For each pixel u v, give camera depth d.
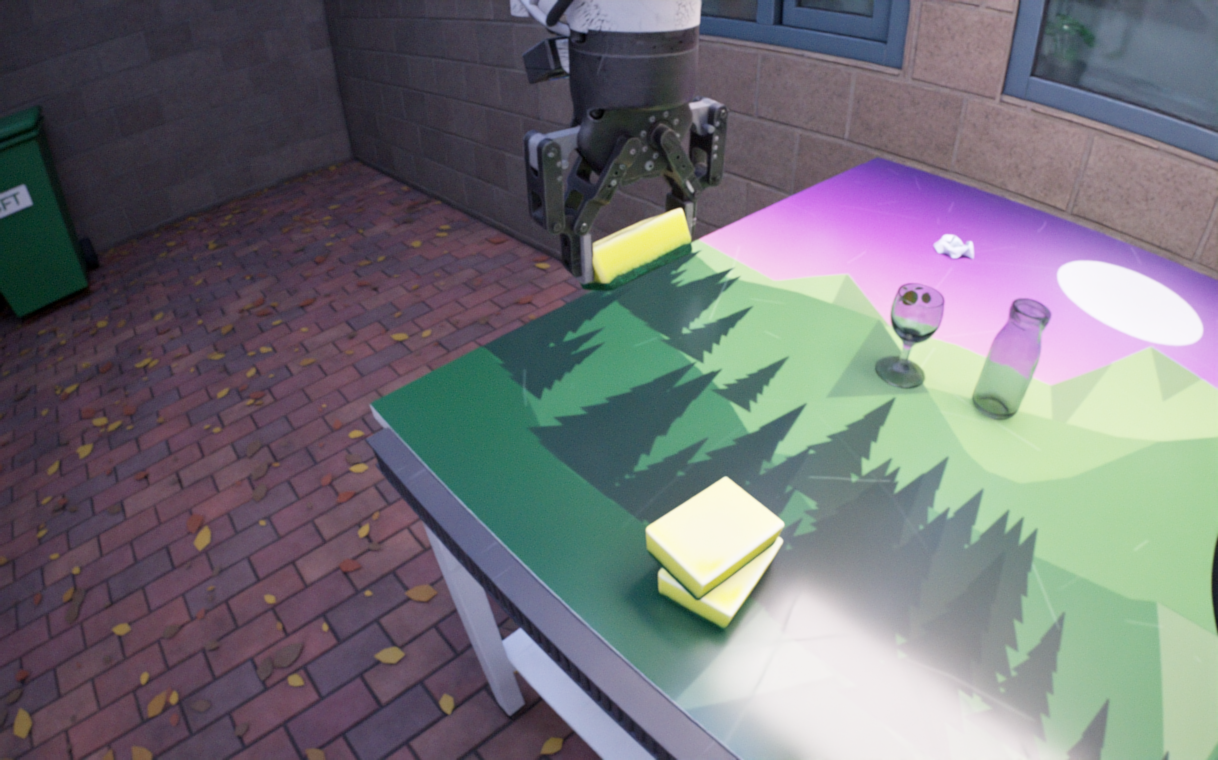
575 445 0.655
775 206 1.152
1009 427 0.651
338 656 1.313
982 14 1.155
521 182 2.801
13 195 2.259
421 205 3.471
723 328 0.824
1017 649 0.437
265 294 2.711
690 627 0.481
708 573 0.453
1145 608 0.448
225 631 1.343
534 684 1.055
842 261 0.973
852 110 1.510
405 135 3.495
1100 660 0.417
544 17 0.321
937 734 0.391
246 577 1.478
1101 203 1.144
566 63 0.382
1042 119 1.167
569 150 0.352
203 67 3.276
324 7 3.635
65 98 2.762
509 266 2.818
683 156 0.387
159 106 3.188
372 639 1.356
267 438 1.921
